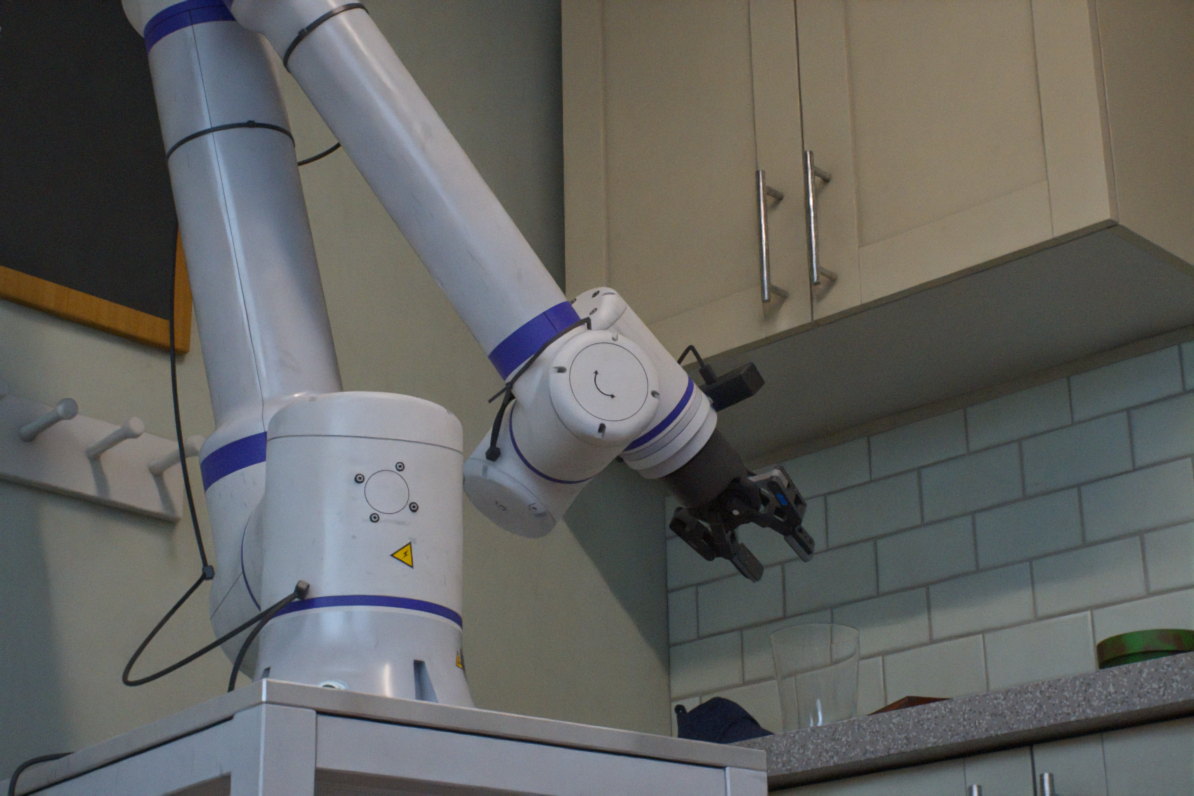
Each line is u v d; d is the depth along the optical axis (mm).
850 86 2683
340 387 1996
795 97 2732
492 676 2826
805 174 2629
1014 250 2448
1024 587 2716
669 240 2834
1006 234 2460
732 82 2826
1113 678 1903
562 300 1936
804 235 2666
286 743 1422
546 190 3151
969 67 2565
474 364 2949
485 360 2967
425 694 1682
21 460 2362
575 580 2988
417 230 1936
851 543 2918
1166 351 2661
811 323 2630
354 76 1939
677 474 2129
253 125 2022
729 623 3026
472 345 2956
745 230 2746
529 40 3209
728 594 3040
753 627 2996
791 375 2787
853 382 2814
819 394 2852
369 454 1727
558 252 3136
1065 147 2434
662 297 2817
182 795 1508
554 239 3137
